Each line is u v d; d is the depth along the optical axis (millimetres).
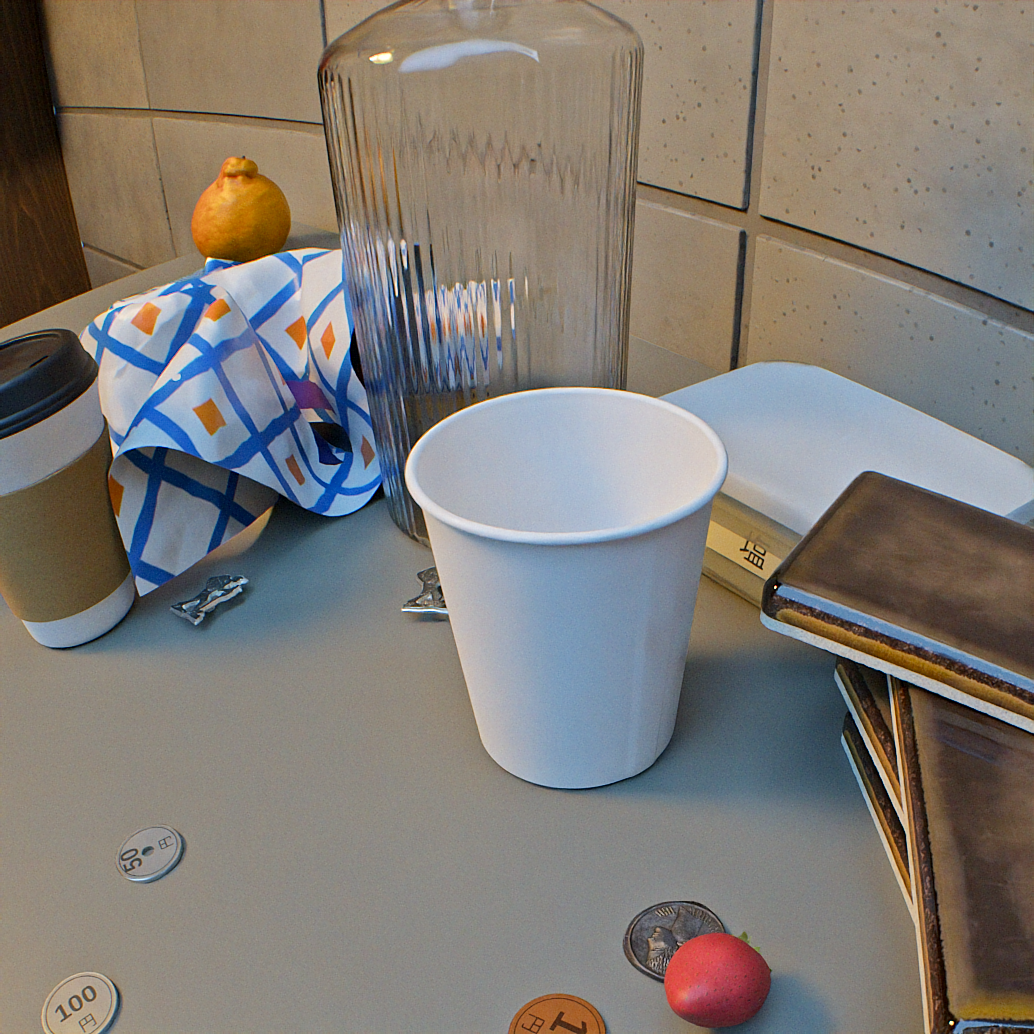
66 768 298
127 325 342
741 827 291
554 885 276
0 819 284
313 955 259
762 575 331
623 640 252
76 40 768
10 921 261
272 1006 249
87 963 254
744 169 402
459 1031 248
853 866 284
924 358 402
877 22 311
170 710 315
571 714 269
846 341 425
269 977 254
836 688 330
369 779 298
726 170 408
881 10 306
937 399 411
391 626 343
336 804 291
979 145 321
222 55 613
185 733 308
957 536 264
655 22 375
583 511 293
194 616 335
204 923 264
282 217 576
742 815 294
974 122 315
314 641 337
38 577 302
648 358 487
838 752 312
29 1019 242
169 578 341
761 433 325
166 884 271
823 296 418
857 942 268
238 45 592
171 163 772
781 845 288
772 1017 254
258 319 385
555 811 292
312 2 510
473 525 221
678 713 319
